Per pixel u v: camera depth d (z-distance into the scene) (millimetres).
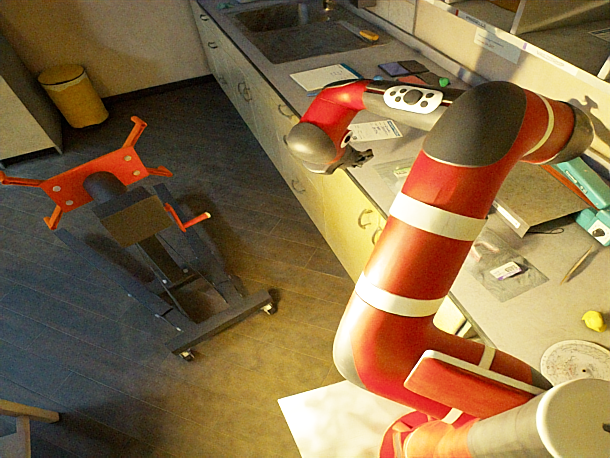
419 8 1574
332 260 2042
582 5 864
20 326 1872
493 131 433
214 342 1781
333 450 775
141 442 1503
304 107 1442
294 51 1752
